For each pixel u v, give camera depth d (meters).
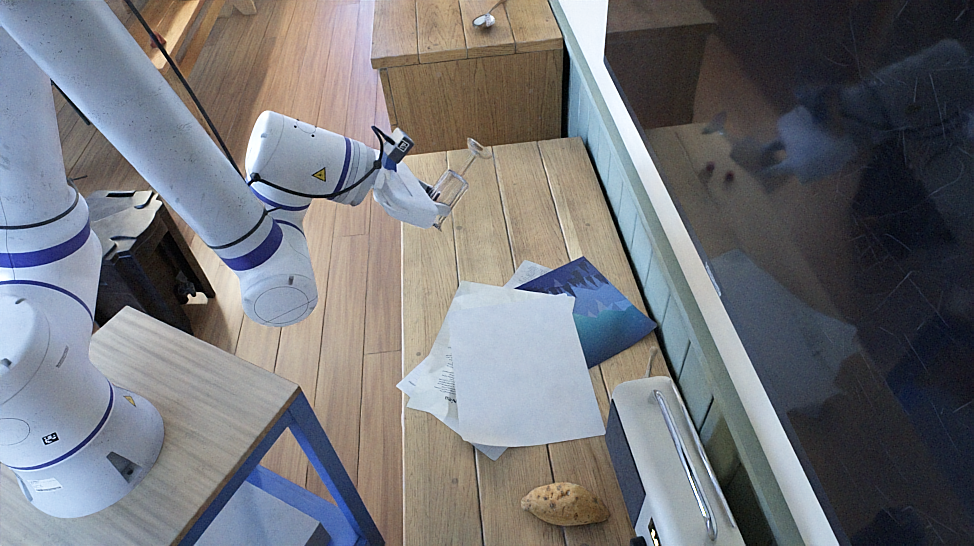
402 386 0.960
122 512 0.833
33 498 0.811
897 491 0.355
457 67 1.461
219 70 3.369
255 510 1.347
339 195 0.889
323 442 1.083
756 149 0.479
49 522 0.828
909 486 0.344
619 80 0.845
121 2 3.980
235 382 0.974
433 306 1.072
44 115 0.704
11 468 0.773
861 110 0.348
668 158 0.685
